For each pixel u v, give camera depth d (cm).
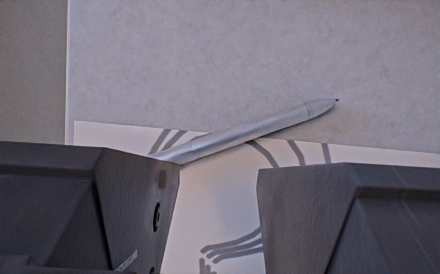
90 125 16.7
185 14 16.0
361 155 16.9
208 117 16.7
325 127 16.8
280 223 8.5
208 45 16.2
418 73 16.4
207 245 17.7
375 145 16.9
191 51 16.2
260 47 16.2
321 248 5.2
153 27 16.1
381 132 16.8
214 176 17.1
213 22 16.0
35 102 106.0
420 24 16.1
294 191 7.2
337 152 16.9
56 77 104.9
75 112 16.7
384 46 16.2
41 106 106.2
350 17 16.0
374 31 16.1
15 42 103.3
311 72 16.4
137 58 16.3
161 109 16.6
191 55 16.2
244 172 17.1
